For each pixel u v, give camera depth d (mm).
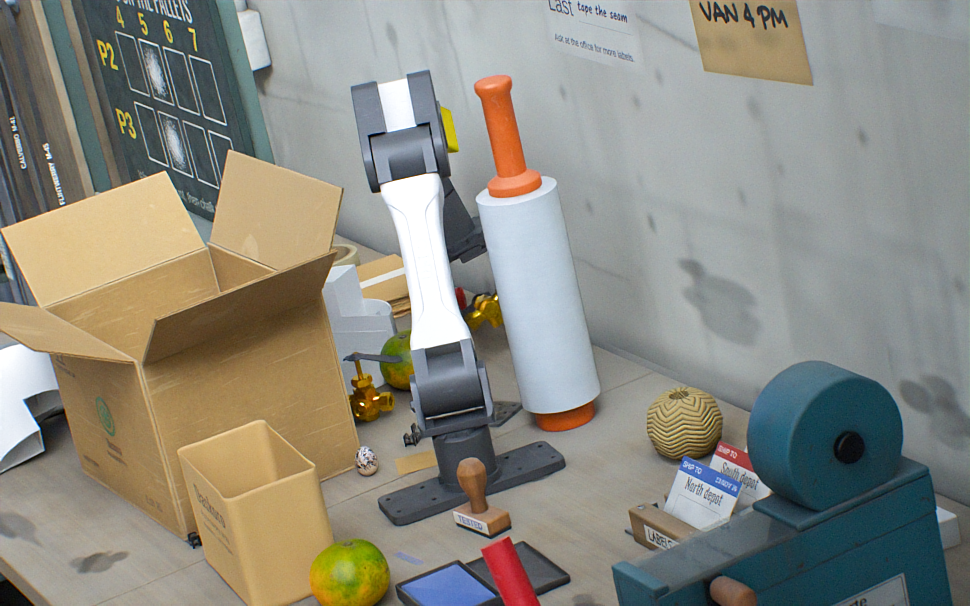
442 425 2701
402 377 3028
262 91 3822
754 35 2520
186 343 2715
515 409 2913
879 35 2332
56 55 3680
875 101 2374
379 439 2931
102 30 3464
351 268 3158
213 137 3206
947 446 2467
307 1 3539
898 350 2486
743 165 2629
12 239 2998
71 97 3713
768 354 2718
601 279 3015
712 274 2768
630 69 2770
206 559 2718
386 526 2696
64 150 3761
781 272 2634
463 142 3234
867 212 2451
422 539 2646
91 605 2672
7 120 3991
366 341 3113
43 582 2755
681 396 2700
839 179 2475
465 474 2607
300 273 2706
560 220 2769
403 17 3267
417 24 3236
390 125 2840
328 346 2818
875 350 2524
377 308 3171
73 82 3710
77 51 4331
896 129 2359
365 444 2925
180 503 2763
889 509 2147
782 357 2693
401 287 3334
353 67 3473
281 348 2789
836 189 2486
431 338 2712
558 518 2622
